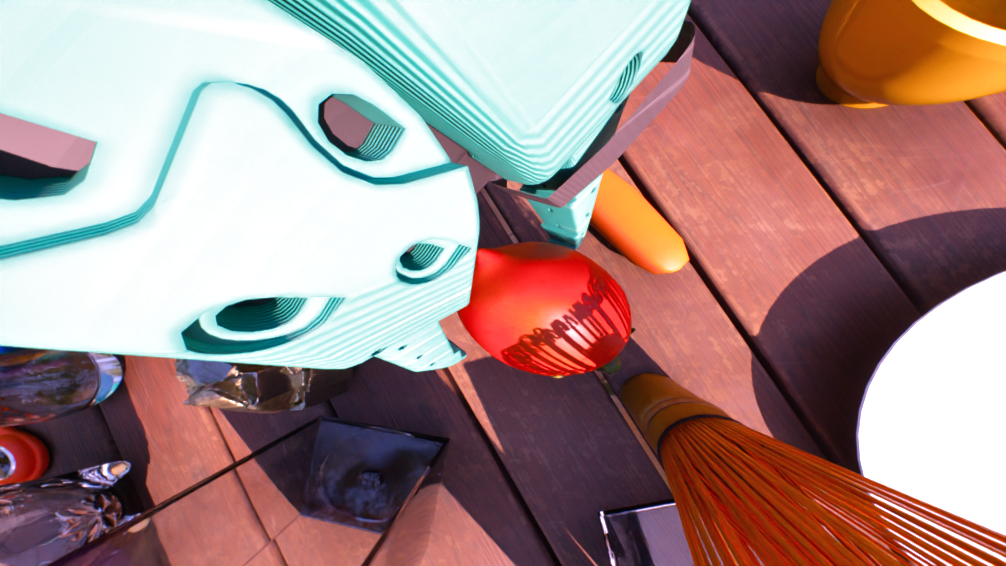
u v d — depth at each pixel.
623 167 0.128
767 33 0.116
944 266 0.105
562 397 0.120
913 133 0.108
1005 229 0.103
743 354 0.112
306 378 0.109
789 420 0.110
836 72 0.094
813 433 0.112
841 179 0.110
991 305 0.090
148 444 0.143
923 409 0.099
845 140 0.111
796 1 0.115
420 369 0.060
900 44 0.076
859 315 0.108
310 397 0.112
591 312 0.058
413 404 0.127
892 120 0.109
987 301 0.089
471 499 0.123
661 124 0.119
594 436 0.118
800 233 0.111
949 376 0.099
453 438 0.125
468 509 0.123
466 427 0.124
